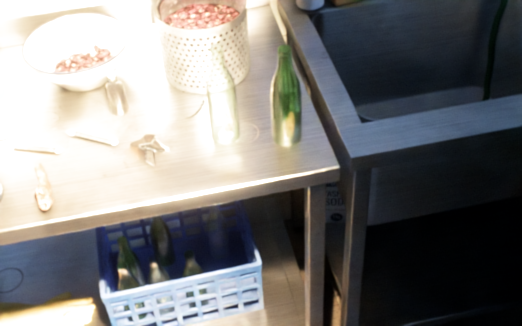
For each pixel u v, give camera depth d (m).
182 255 2.068
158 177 1.374
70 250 2.112
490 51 1.840
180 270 2.028
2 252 2.121
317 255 1.577
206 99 1.542
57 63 1.621
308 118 1.477
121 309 1.942
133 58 1.669
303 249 2.320
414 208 1.645
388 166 1.528
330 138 1.722
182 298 1.958
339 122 1.432
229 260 2.045
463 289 1.934
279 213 2.176
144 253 2.081
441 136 1.385
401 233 2.089
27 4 1.687
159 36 1.509
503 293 1.918
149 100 1.550
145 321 1.841
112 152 1.434
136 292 1.746
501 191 1.670
